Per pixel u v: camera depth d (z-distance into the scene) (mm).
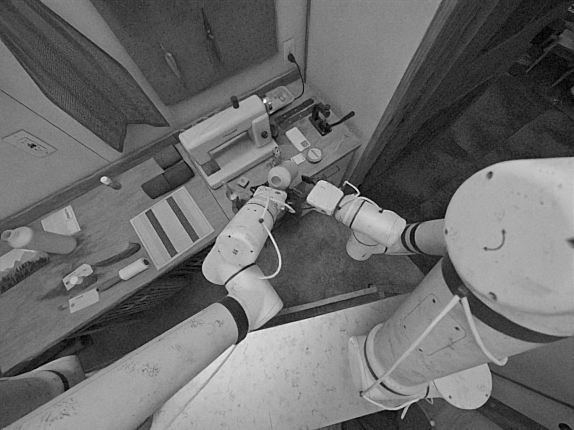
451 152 2034
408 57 731
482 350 249
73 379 601
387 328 452
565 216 137
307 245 1769
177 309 1626
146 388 303
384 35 757
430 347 322
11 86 646
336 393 767
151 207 1022
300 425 739
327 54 1039
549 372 992
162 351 339
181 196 1039
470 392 530
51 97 672
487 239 192
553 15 991
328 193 695
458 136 2089
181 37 774
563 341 843
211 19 784
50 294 908
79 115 750
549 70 2346
